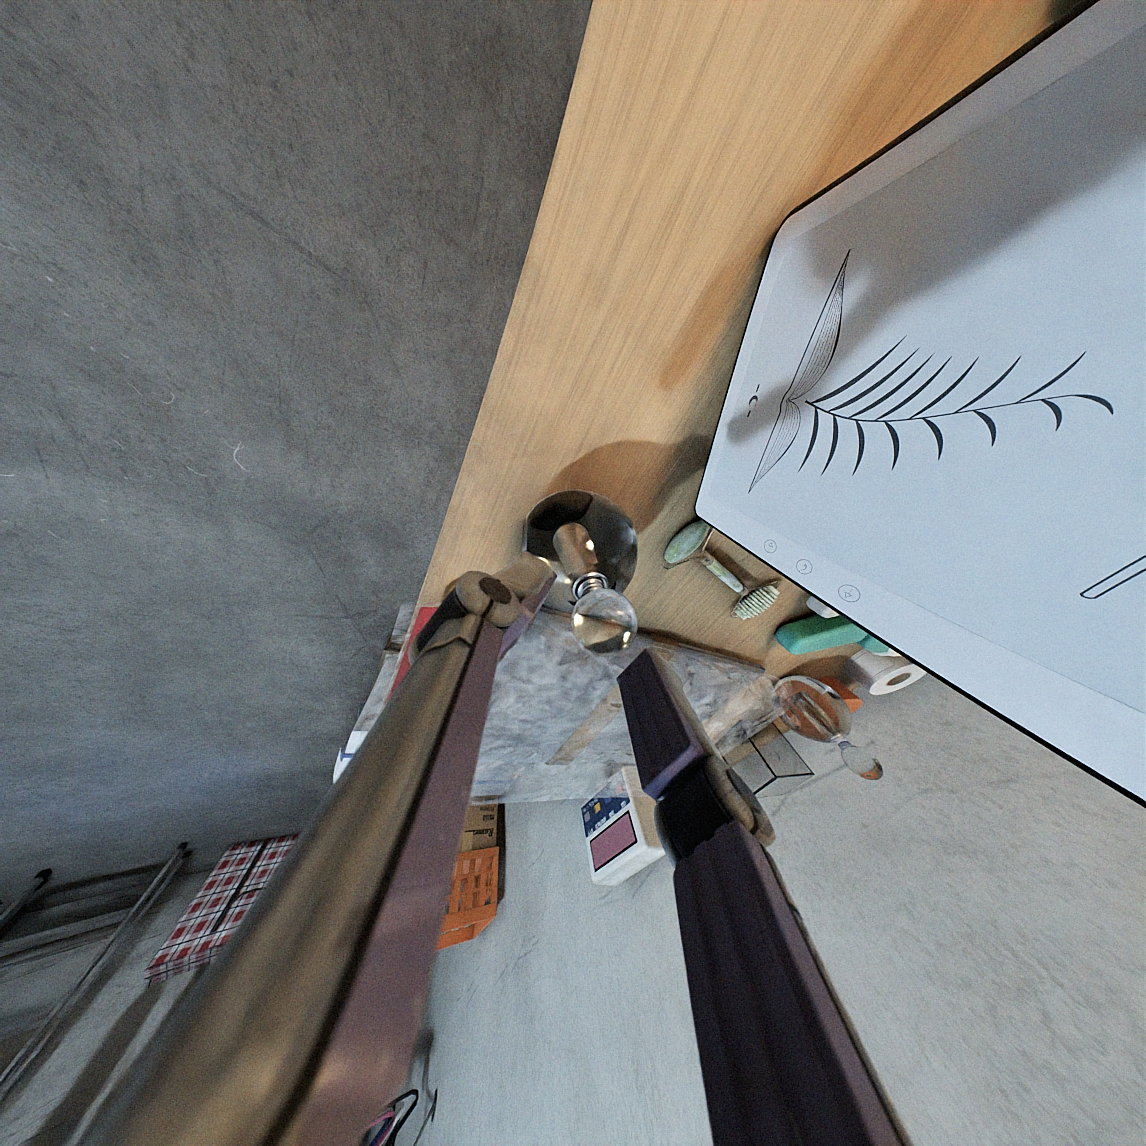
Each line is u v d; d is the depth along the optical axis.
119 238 0.633
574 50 0.606
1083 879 0.335
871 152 0.134
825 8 0.114
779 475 0.145
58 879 1.784
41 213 0.614
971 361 0.087
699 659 0.324
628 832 0.666
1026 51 0.082
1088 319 0.074
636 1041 0.648
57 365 0.711
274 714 1.449
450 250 0.699
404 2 0.558
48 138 0.581
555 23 0.590
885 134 0.133
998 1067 0.353
